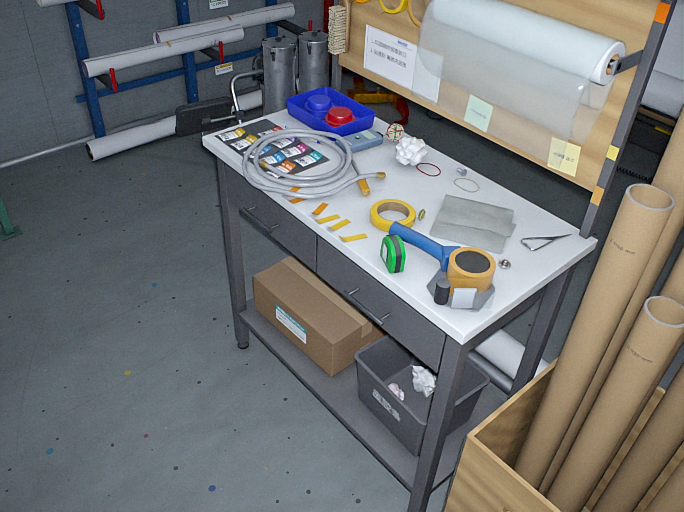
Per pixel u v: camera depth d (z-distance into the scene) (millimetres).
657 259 1218
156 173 3239
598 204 1373
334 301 2015
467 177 1634
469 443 1332
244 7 3712
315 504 1835
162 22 3411
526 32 1193
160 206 3006
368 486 1889
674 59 2779
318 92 1924
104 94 3376
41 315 2395
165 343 2312
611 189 3311
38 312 2407
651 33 1133
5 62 2965
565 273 1484
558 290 1522
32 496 1807
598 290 1211
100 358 2240
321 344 1924
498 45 1230
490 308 1242
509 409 1417
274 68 2849
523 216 1503
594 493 1765
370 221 1459
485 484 1348
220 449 1968
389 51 1702
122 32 3287
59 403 2075
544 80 1172
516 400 1417
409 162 1646
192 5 3478
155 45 3124
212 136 1750
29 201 2995
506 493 1299
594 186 1370
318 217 1463
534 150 1252
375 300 1435
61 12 3021
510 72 1223
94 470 1886
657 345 1164
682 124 1065
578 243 1427
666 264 2818
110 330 2351
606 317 1231
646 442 1408
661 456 1396
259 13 3587
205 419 2055
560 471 1549
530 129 1239
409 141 1632
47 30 3021
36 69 3084
